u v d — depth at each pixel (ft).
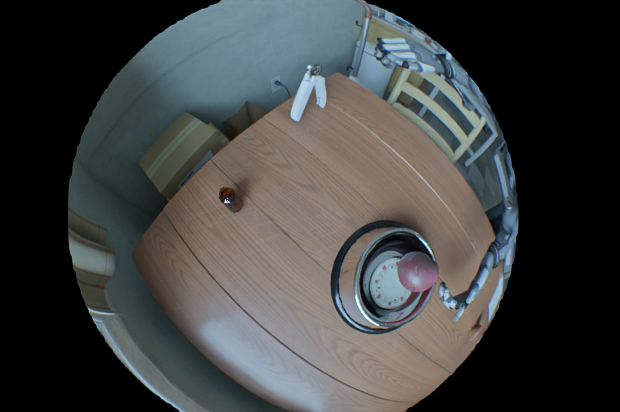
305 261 1.254
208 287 1.202
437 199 1.368
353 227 1.309
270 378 1.030
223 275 1.225
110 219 1.557
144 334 0.922
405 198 1.365
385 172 1.416
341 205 1.347
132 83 1.122
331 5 1.723
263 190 1.371
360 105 1.597
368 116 1.562
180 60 1.486
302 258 1.259
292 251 1.269
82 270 0.365
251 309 1.172
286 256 1.261
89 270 0.436
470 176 4.208
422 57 0.555
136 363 0.500
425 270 0.939
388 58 0.619
